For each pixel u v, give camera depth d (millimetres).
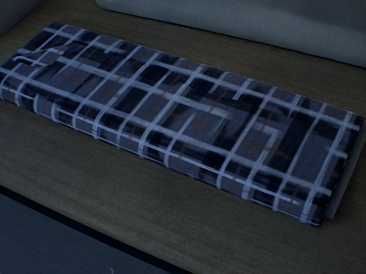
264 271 578
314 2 831
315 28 791
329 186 594
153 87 735
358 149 653
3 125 773
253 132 662
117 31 922
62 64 787
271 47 862
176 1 871
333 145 638
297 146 641
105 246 890
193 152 647
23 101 757
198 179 652
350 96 768
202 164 639
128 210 650
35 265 870
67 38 837
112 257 874
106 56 792
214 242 610
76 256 879
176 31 910
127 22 940
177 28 916
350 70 810
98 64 780
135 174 690
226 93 718
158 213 644
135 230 629
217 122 679
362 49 767
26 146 739
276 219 626
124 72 763
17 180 695
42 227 925
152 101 715
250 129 666
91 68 775
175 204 652
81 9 984
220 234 617
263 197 608
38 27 952
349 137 645
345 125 662
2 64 800
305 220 593
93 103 720
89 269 860
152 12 899
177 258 598
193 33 902
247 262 588
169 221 635
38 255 884
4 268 868
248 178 616
